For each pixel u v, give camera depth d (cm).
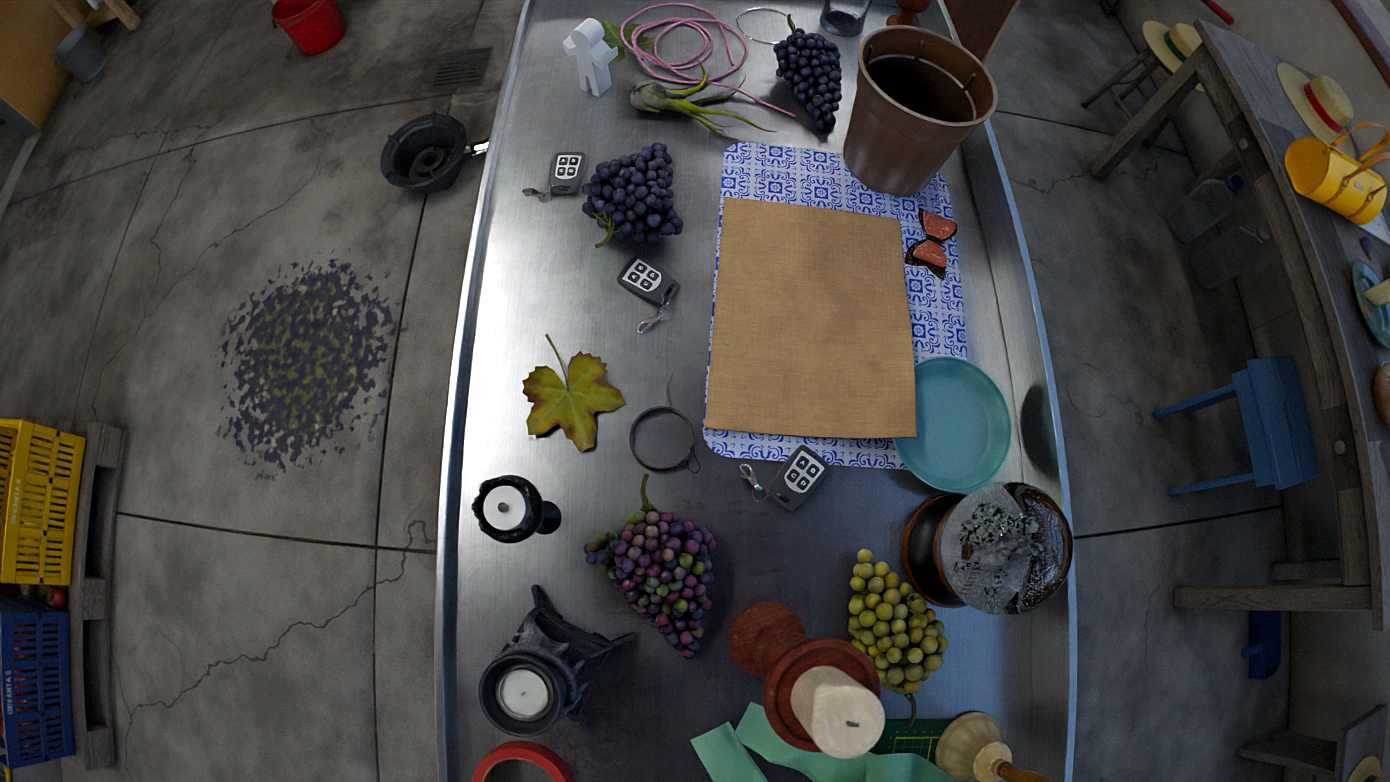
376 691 127.0
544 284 62.0
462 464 56.6
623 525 55.3
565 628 48.6
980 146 63.2
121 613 126.8
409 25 190.3
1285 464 100.9
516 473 56.4
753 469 57.0
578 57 63.9
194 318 154.7
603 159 66.7
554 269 62.5
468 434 57.4
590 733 49.7
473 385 58.8
